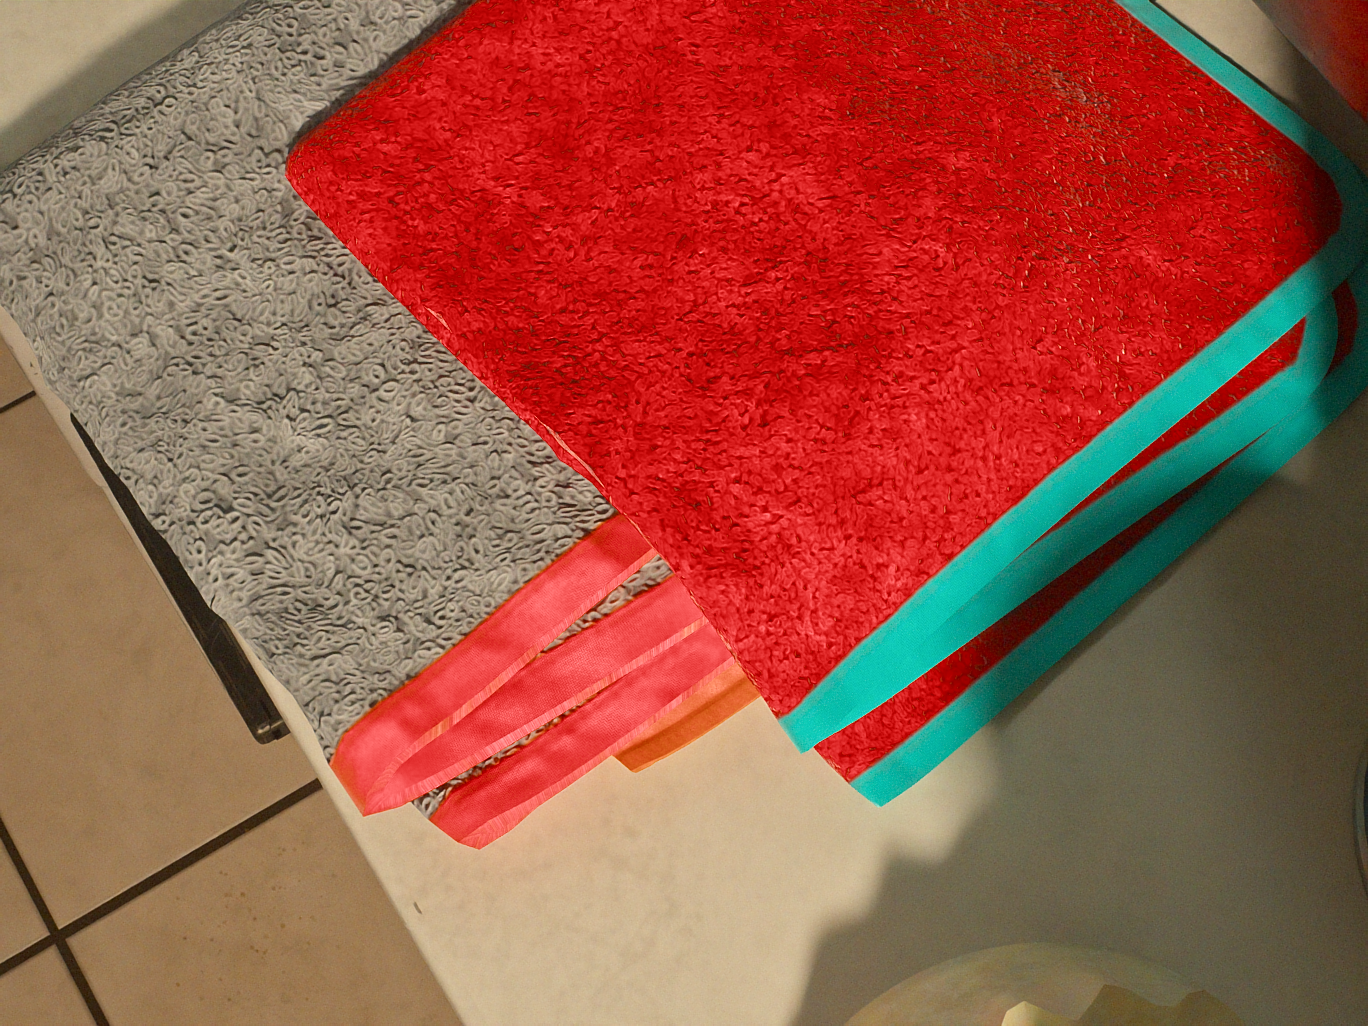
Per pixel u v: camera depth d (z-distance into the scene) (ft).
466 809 1.085
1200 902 1.097
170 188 1.179
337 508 1.123
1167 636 1.154
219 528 1.118
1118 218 1.195
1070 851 1.109
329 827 4.209
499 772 1.092
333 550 1.113
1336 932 1.090
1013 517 1.124
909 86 1.201
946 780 1.125
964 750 1.131
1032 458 1.131
